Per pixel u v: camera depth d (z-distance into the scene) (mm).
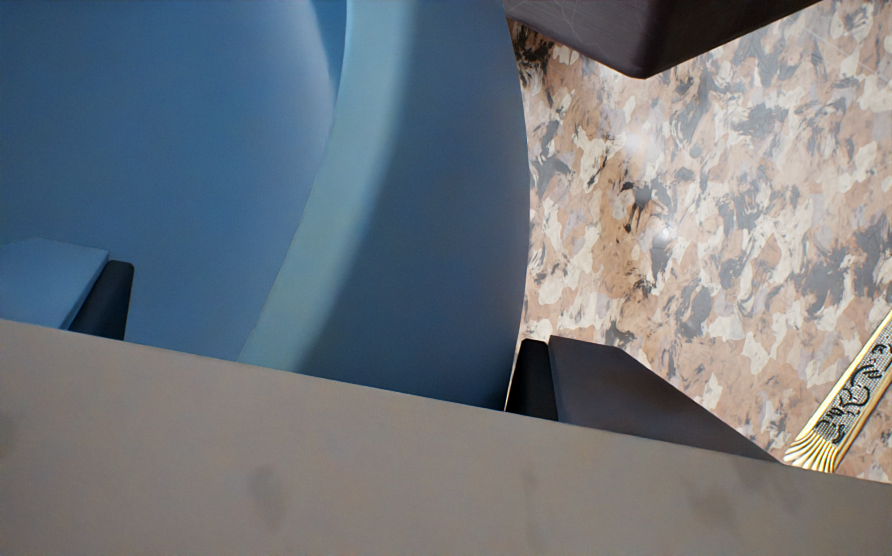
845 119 360
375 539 52
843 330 377
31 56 161
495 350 112
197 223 164
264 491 54
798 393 389
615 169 401
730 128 378
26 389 57
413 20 102
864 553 58
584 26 273
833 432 387
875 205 363
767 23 301
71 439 55
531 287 428
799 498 62
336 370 97
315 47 155
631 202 401
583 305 420
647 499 59
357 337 98
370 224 97
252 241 164
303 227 98
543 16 277
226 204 163
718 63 375
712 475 62
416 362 102
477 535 54
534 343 122
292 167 160
